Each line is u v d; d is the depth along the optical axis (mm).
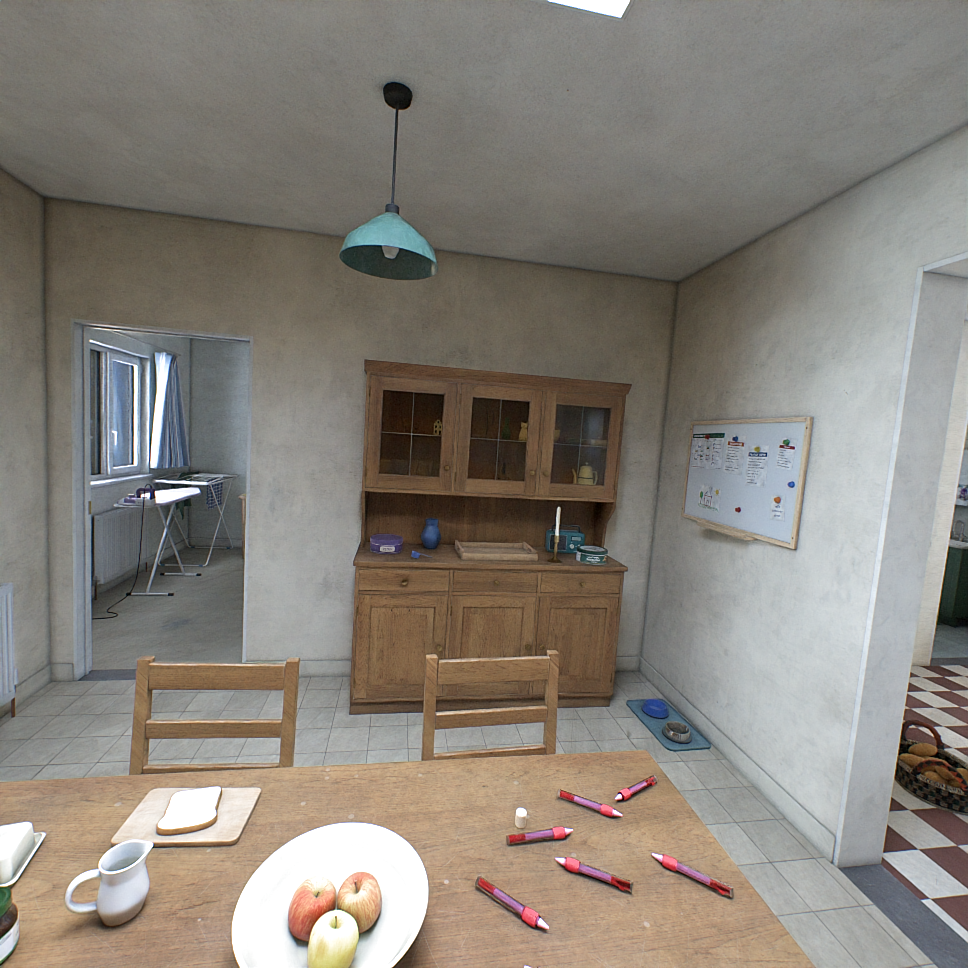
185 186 2415
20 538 2601
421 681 2783
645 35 1354
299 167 2165
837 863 1938
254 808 1073
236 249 2825
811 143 1767
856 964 1572
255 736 1364
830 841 1965
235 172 2246
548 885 935
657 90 1557
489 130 1815
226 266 2825
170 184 2405
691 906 912
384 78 1586
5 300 2425
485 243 2865
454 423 2855
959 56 1356
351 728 2629
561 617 2884
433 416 3092
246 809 1054
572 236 2688
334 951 723
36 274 2618
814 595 2110
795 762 2164
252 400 2921
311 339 2943
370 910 796
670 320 3316
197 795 1067
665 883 956
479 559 2830
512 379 2872
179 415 5417
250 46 1490
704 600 2848
